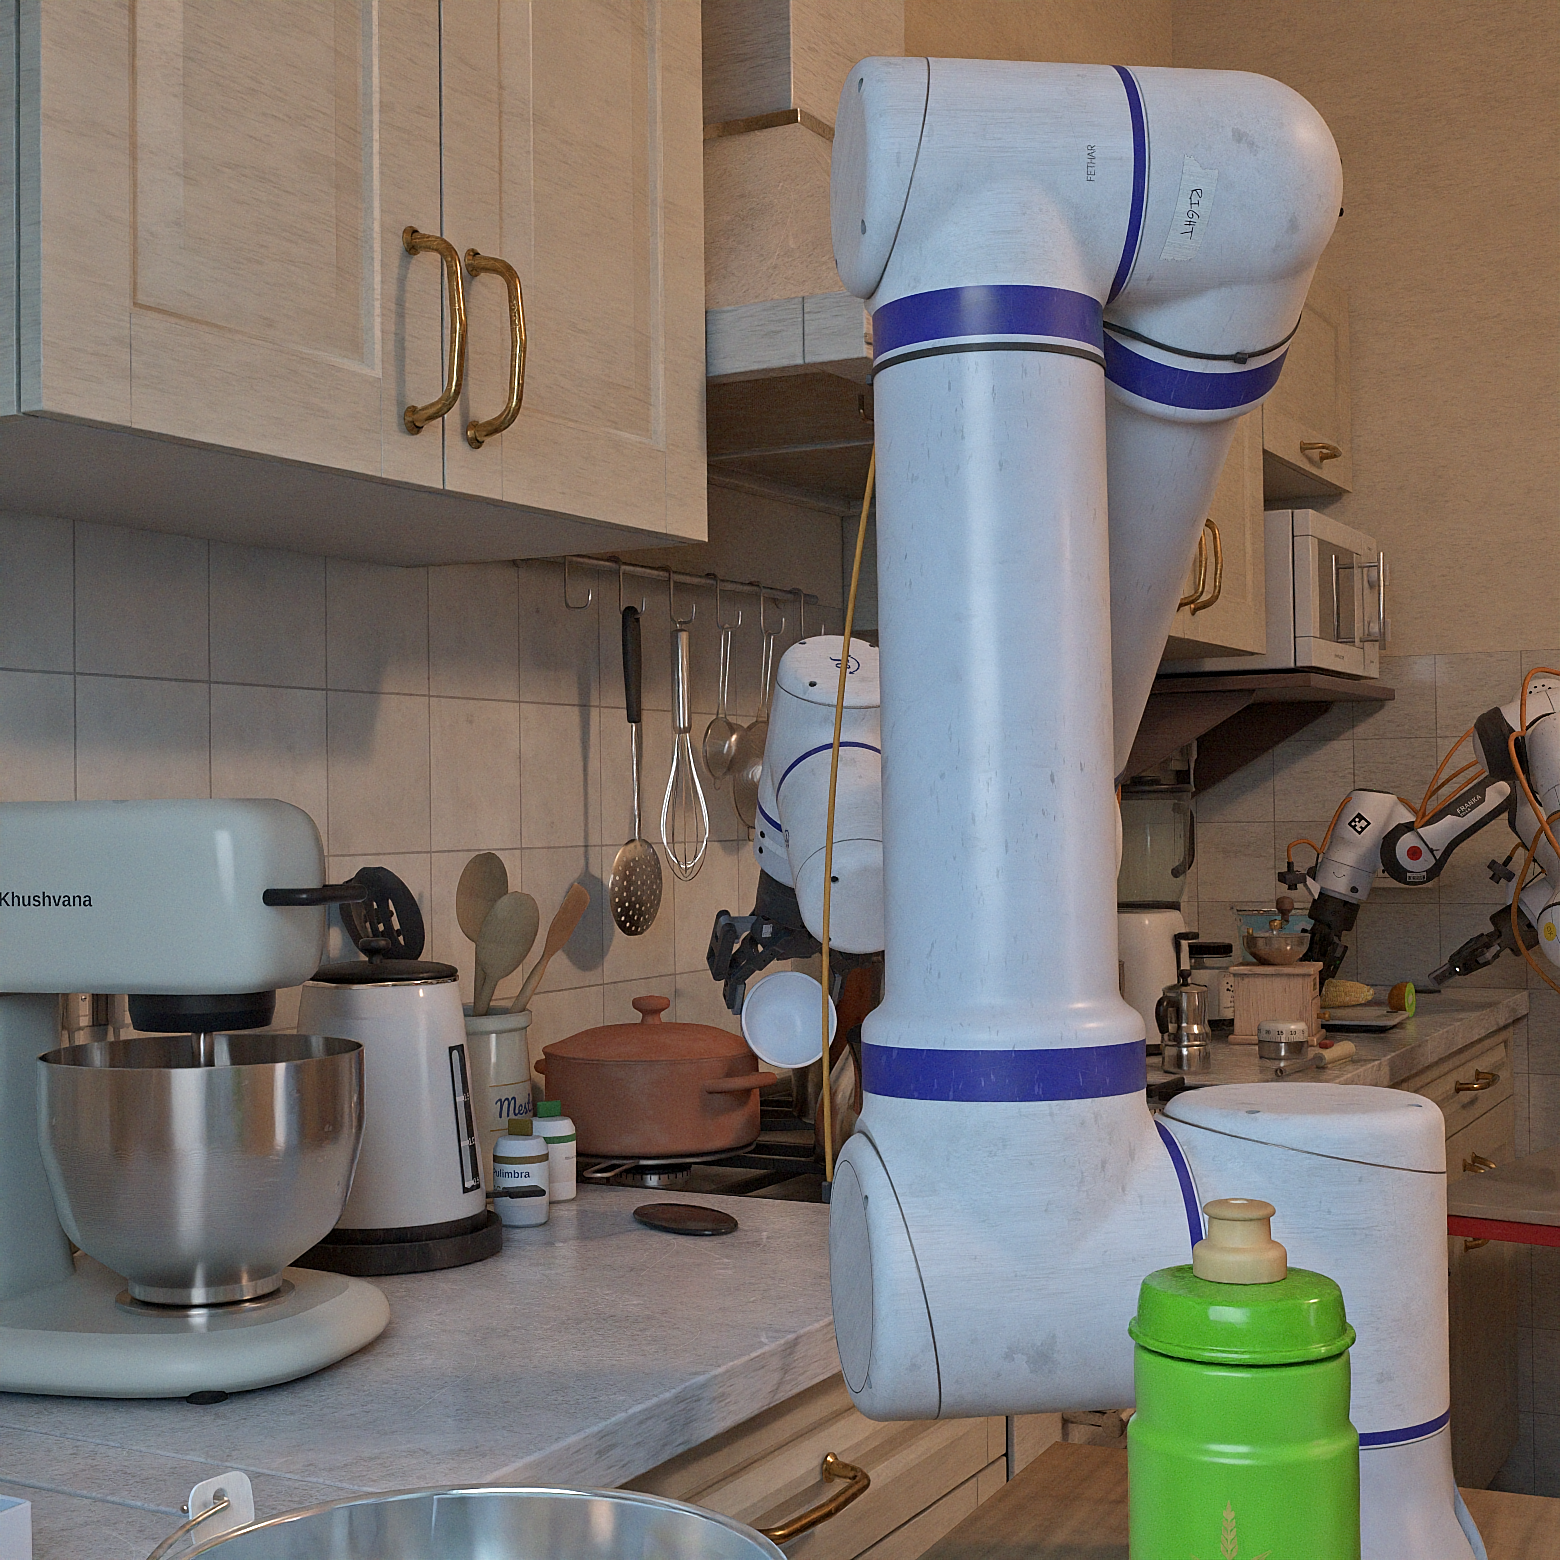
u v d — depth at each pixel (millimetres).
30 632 1657
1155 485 1357
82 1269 1447
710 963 1861
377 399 1507
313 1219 1317
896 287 1195
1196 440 1333
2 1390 1261
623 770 2395
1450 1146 3351
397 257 1529
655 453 1831
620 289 1789
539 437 1680
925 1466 1637
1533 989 3840
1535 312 3847
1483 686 3885
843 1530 1515
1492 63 3884
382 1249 1584
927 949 1171
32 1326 1286
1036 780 1159
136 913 1305
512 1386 1276
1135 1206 1155
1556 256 3830
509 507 1672
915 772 1179
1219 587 3096
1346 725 4001
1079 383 1184
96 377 1277
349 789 1985
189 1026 1318
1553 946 2684
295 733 1921
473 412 1605
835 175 1260
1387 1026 3163
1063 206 1180
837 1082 1985
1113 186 1181
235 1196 1275
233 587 1855
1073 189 1178
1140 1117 1180
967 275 1171
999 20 3400
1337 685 3569
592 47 1759
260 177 1407
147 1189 1265
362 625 2006
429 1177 1614
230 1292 1319
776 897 1802
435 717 2100
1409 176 3953
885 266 1193
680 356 1870
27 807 1339
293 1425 1199
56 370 1250
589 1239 1713
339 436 1471
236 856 1299
